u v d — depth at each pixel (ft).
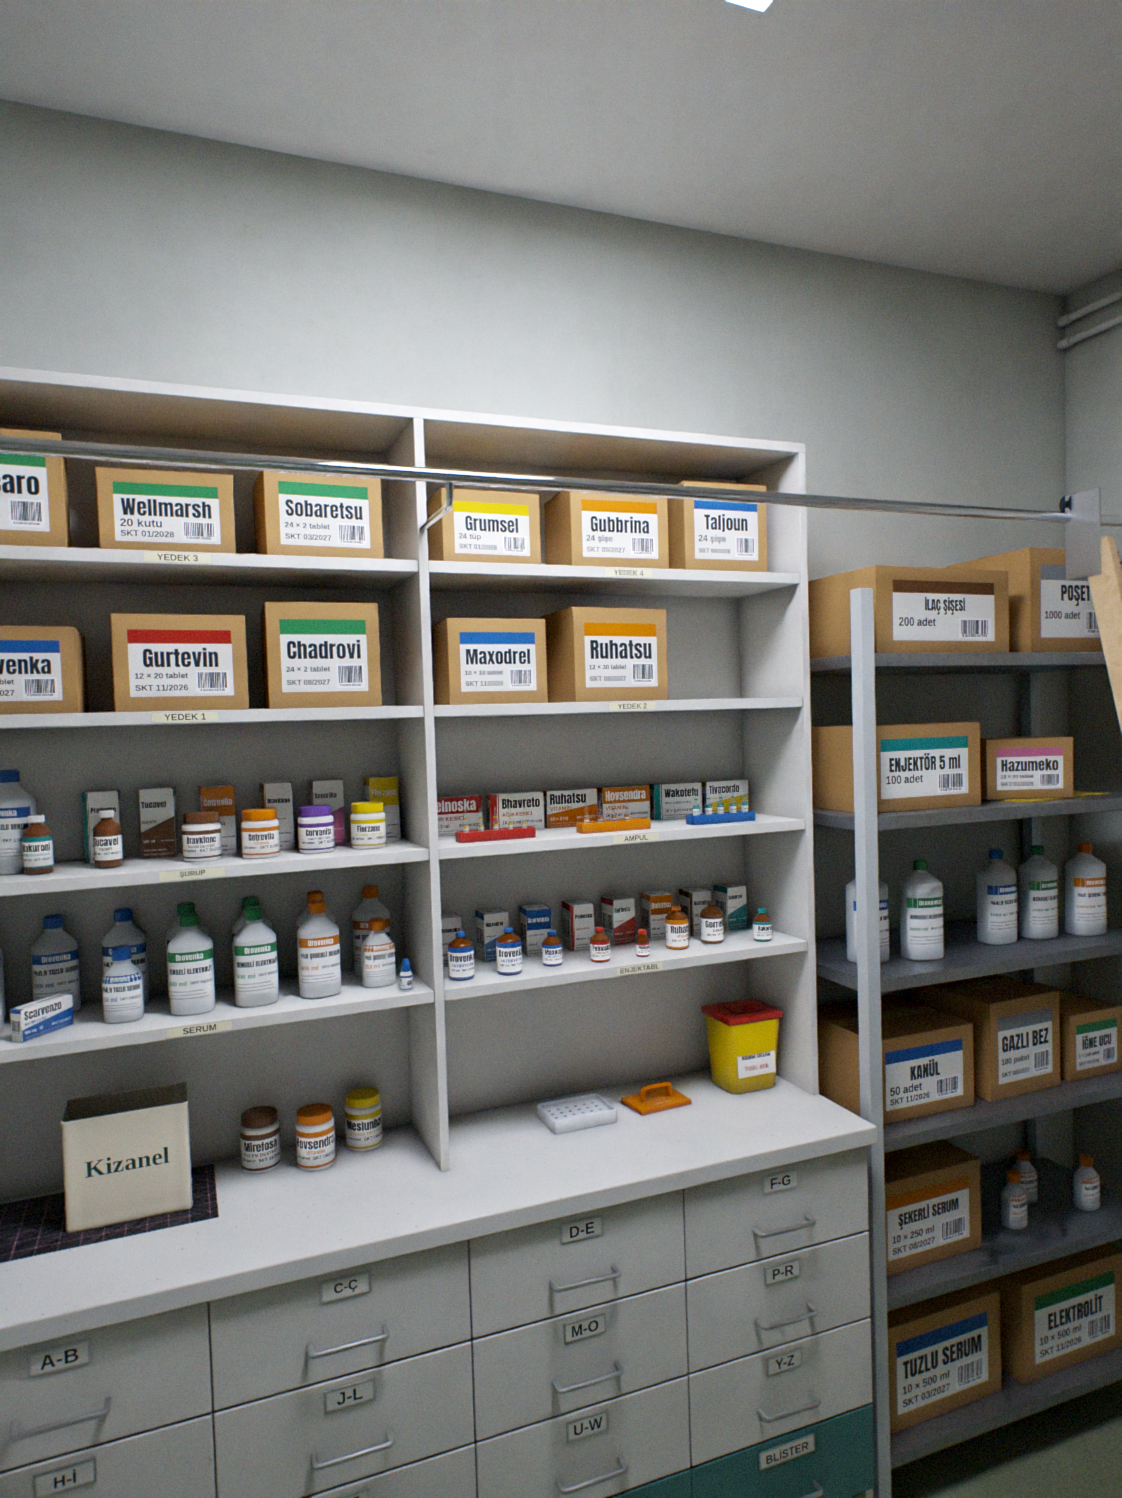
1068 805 7.659
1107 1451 7.836
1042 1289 7.923
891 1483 7.568
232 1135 6.576
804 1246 6.615
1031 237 8.133
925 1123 7.320
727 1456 6.427
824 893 8.447
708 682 7.870
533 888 7.346
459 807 6.917
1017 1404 7.651
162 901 6.373
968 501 8.937
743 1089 7.393
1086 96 6.295
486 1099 7.249
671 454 7.085
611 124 6.412
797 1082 7.496
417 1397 5.621
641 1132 6.767
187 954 5.825
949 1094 7.533
